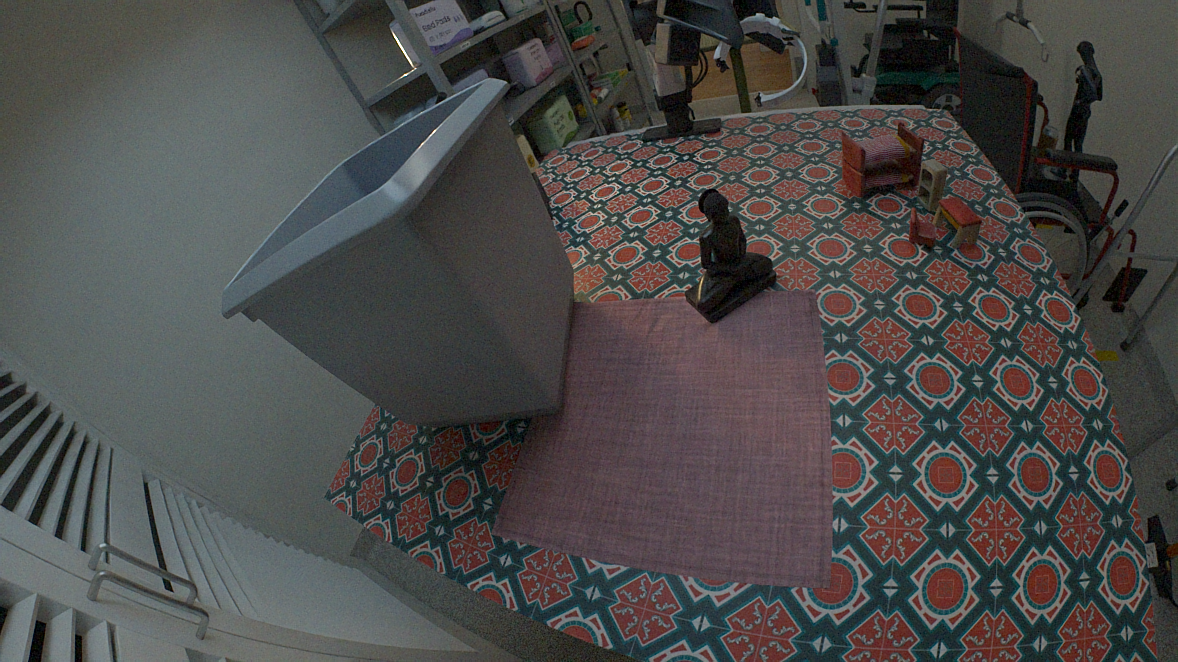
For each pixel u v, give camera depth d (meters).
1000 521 0.221
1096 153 0.715
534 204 0.490
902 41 1.487
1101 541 0.144
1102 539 0.144
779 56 3.363
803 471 0.342
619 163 0.899
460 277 0.306
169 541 0.430
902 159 0.518
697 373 0.462
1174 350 0.412
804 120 0.758
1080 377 0.237
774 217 0.587
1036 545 0.187
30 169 0.327
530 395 0.434
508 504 0.438
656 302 0.561
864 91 1.407
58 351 0.456
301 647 0.416
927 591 0.223
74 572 0.159
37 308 0.397
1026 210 0.690
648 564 0.342
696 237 0.623
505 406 0.459
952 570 0.222
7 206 0.287
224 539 0.660
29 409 0.366
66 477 0.274
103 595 0.176
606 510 0.394
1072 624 0.124
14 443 0.314
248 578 0.560
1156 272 0.487
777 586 0.286
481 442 0.514
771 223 0.581
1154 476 0.397
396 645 0.664
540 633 1.001
